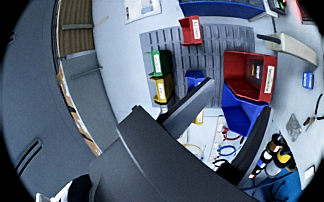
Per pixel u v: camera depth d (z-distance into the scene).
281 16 0.141
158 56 0.359
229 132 0.602
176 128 0.077
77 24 0.390
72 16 0.339
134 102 0.710
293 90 0.203
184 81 0.542
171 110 0.072
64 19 0.292
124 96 0.714
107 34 0.538
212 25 0.380
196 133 0.678
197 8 0.282
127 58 0.579
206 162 0.803
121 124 0.062
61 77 0.466
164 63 0.411
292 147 0.158
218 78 0.477
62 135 0.882
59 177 0.584
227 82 0.418
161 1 0.383
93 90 0.633
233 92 0.362
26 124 0.342
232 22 0.341
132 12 0.437
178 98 0.593
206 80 0.086
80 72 0.517
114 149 0.054
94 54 0.610
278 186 0.370
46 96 0.694
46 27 0.452
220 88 0.503
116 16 0.469
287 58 0.215
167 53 0.460
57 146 0.758
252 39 0.333
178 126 0.078
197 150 0.754
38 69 0.533
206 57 0.459
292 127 0.189
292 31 0.118
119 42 0.545
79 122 0.600
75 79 0.485
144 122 0.058
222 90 0.504
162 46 0.487
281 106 0.297
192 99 0.075
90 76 0.600
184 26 0.393
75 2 0.300
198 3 0.238
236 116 0.430
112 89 0.722
